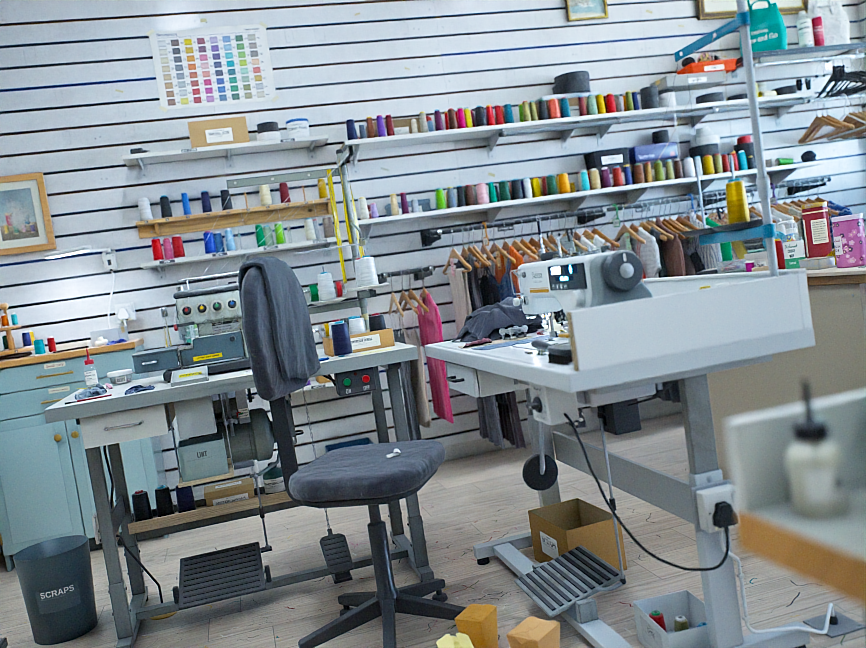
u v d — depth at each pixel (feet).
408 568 9.148
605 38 14.665
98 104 12.621
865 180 16.131
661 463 11.908
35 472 11.349
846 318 7.851
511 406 13.048
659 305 5.428
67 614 8.488
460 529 10.252
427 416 12.620
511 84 14.242
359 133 13.597
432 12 13.857
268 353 7.113
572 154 14.613
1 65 12.226
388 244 13.766
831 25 15.216
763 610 6.892
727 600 5.931
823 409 2.646
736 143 15.386
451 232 13.080
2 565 11.716
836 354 8.059
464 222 14.090
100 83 12.621
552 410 5.856
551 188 13.679
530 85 14.381
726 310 5.556
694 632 6.083
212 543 11.252
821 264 8.390
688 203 15.164
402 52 13.744
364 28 13.574
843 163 15.993
